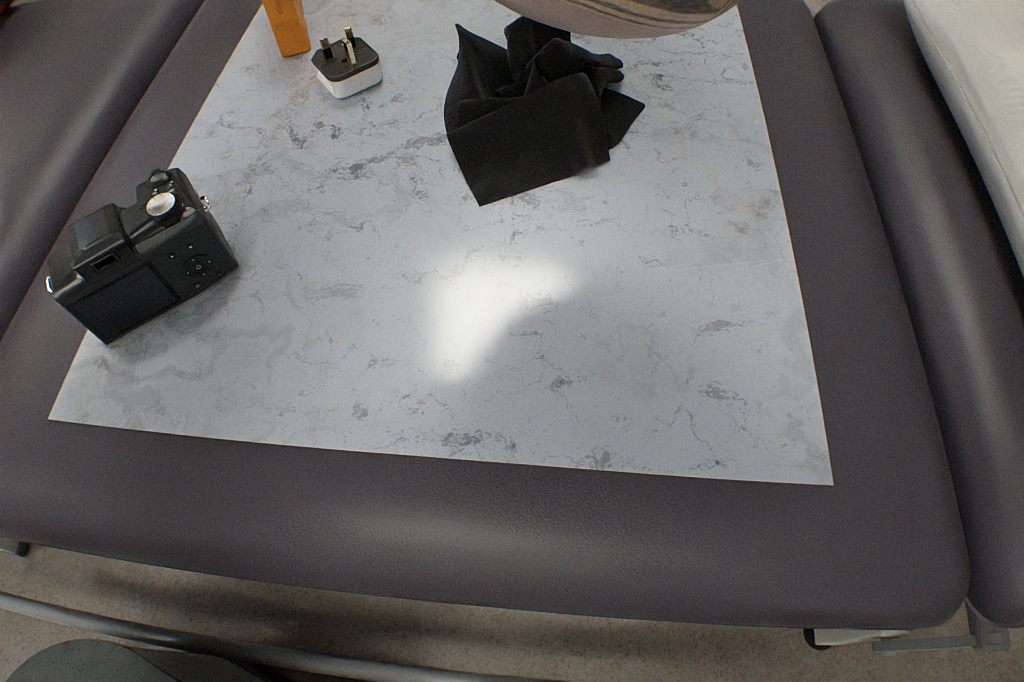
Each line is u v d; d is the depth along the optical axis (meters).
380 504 0.321
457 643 0.817
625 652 0.806
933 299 0.397
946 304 0.390
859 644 0.796
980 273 0.389
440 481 0.325
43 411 0.349
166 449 0.336
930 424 0.341
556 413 0.340
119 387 0.355
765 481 0.318
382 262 0.398
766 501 0.314
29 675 0.529
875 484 0.316
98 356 0.366
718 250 0.396
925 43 0.469
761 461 0.324
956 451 0.353
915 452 0.327
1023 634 0.783
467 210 0.419
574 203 0.420
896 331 0.370
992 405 0.346
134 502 0.325
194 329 0.375
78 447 0.337
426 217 0.417
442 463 0.329
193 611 0.839
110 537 0.326
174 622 0.831
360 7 0.554
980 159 0.404
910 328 0.382
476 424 0.338
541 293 0.382
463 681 0.639
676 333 0.365
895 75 0.499
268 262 0.400
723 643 0.807
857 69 0.522
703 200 0.419
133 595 0.850
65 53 0.547
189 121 0.480
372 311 0.378
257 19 0.552
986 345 0.364
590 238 0.404
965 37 0.421
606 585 0.308
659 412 0.339
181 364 0.362
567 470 0.325
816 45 0.528
